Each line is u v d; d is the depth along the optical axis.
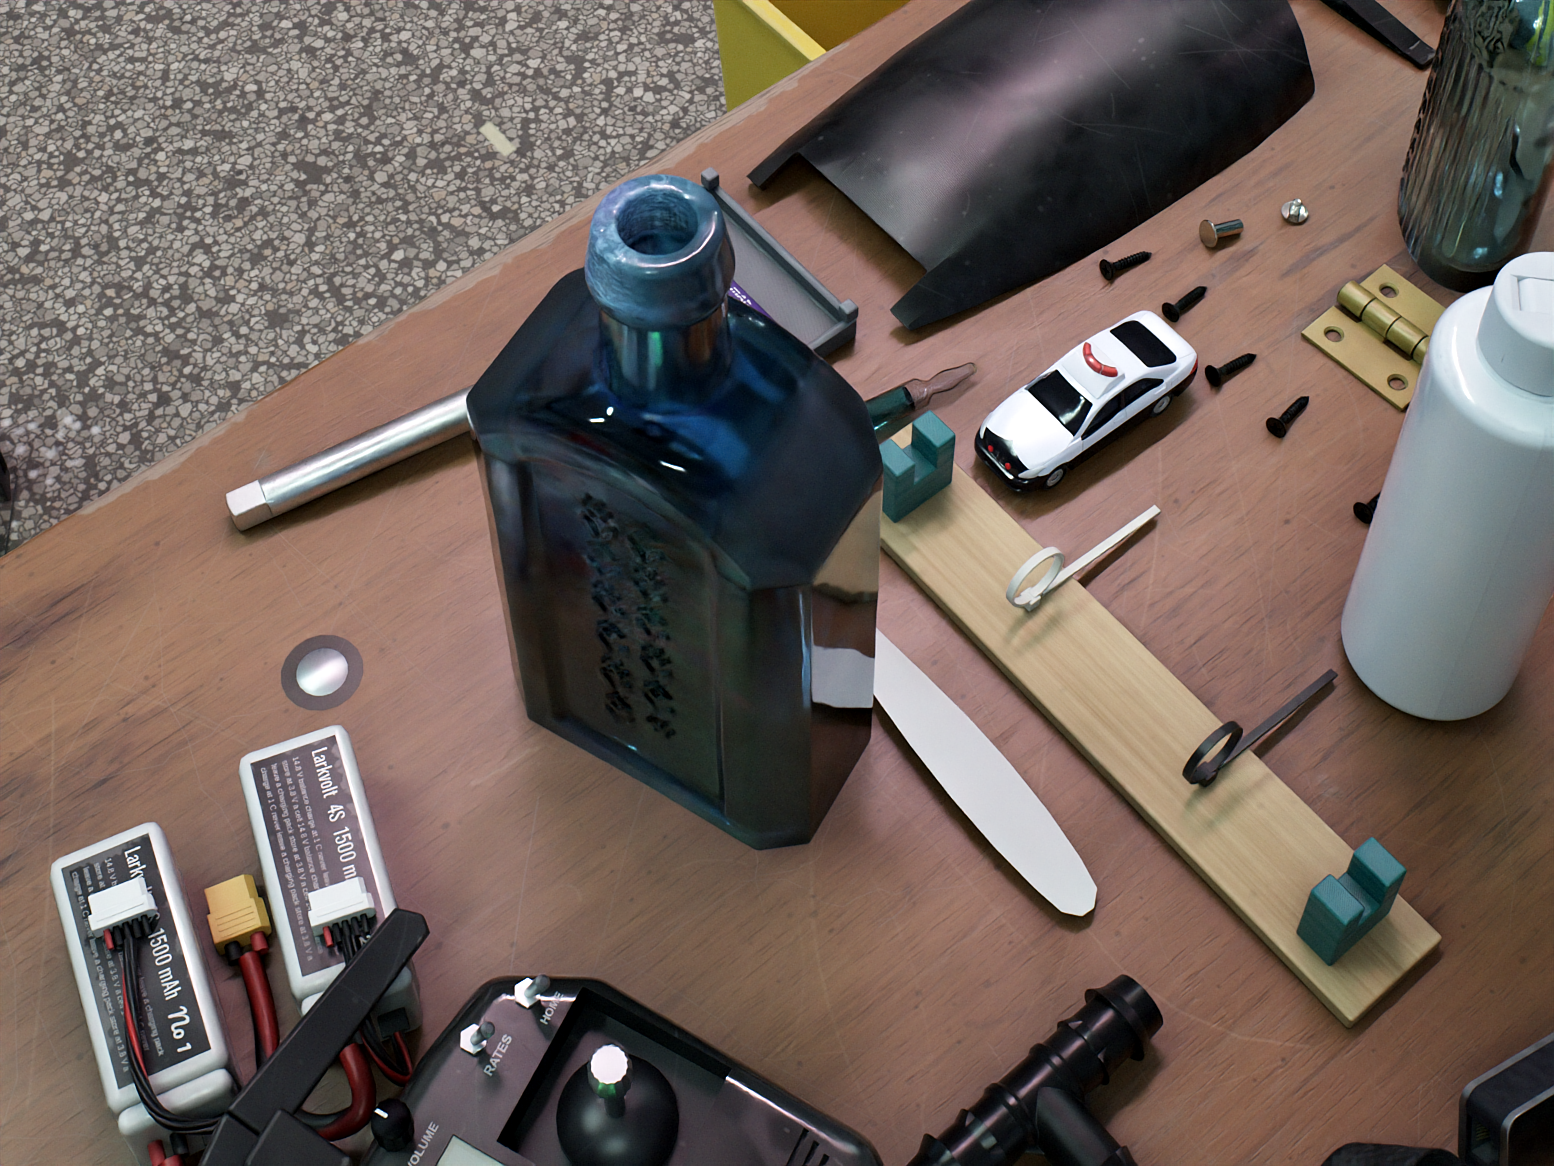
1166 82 0.811
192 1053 0.594
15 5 1.936
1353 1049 0.611
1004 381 0.762
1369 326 0.767
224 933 0.640
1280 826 0.647
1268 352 0.764
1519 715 0.672
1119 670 0.682
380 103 1.838
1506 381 0.576
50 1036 0.631
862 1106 0.607
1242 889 0.635
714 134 0.843
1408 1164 0.578
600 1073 0.548
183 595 0.723
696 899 0.648
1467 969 0.623
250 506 0.731
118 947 0.614
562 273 0.802
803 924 0.641
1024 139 0.797
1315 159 0.819
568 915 0.647
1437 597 0.626
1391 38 0.851
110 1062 0.593
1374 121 0.830
